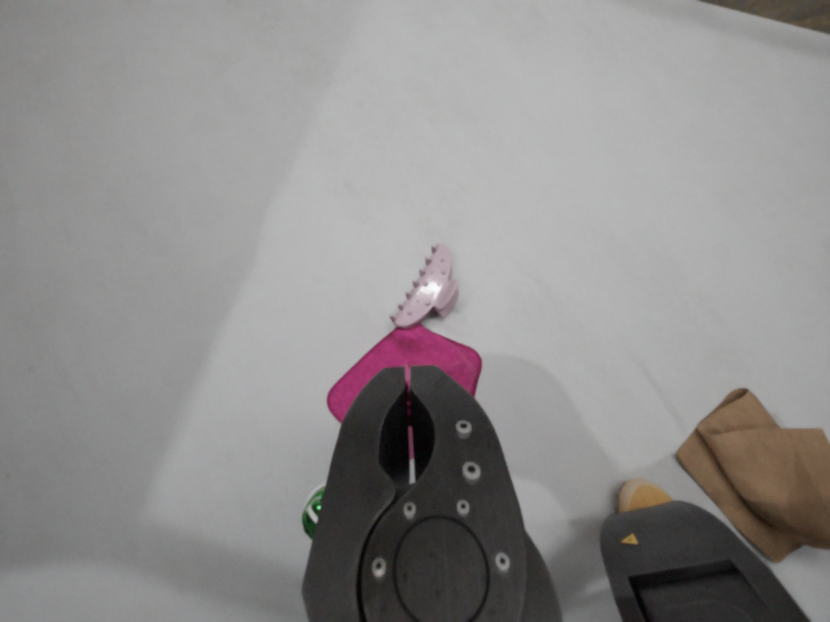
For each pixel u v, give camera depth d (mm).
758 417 310
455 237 371
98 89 406
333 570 82
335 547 87
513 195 384
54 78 409
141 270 356
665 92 420
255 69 417
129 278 354
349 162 390
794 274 369
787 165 400
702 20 448
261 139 394
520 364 342
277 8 439
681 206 385
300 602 292
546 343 347
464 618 73
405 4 444
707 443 318
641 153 400
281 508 309
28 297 348
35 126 393
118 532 302
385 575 81
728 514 313
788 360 348
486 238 372
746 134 409
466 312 353
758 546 300
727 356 347
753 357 348
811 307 361
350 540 88
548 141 401
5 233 363
